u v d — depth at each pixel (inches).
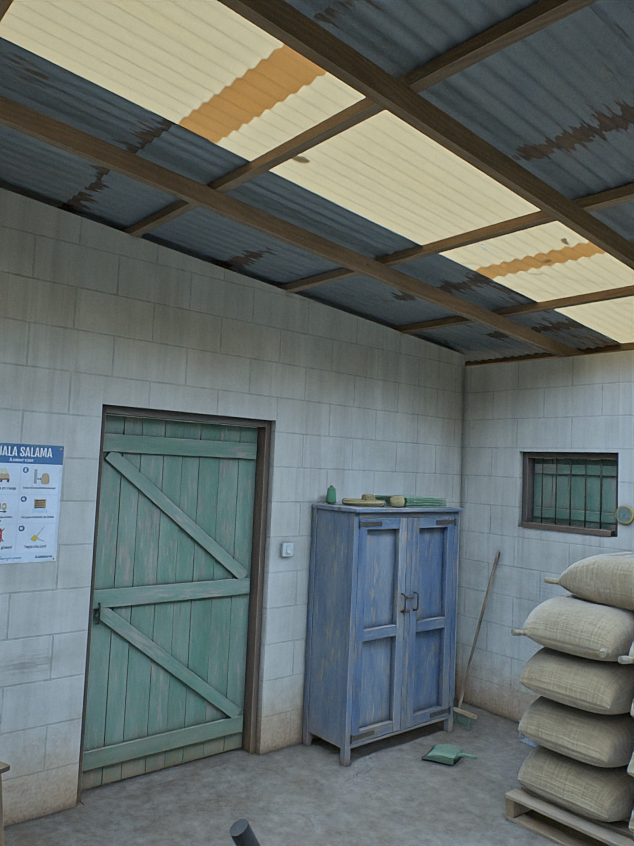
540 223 125.46
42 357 140.83
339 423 192.98
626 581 139.00
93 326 147.90
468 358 240.51
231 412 169.99
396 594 182.01
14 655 136.00
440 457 220.64
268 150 115.03
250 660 176.37
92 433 147.21
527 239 138.47
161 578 162.49
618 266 147.66
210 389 166.28
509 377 215.87
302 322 185.21
